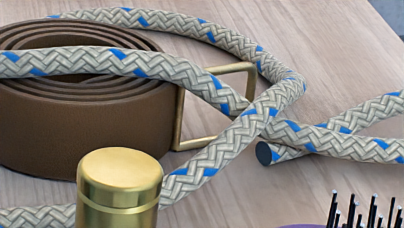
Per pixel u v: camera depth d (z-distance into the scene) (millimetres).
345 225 383
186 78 451
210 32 576
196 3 631
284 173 474
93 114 433
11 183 442
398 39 618
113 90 445
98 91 442
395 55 598
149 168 271
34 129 436
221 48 578
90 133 437
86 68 442
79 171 267
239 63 476
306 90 548
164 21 583
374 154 477
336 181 473
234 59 570
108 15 579
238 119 446
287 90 469
